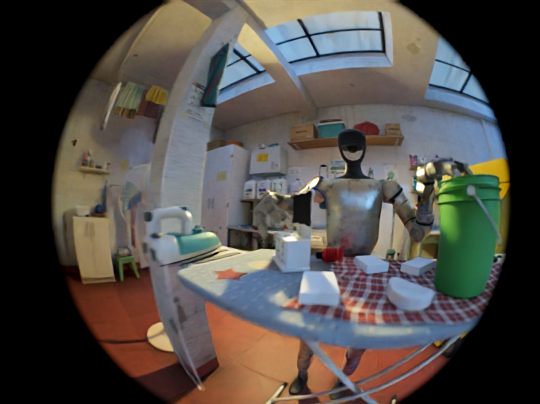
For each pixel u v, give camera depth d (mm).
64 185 623
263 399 406
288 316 197
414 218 446
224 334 1002
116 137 1388
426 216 371
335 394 400
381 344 121
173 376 399
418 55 805
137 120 1660
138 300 1048
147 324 782
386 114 1995
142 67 1050
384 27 767
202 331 610
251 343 942
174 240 372
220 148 2639
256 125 3046
